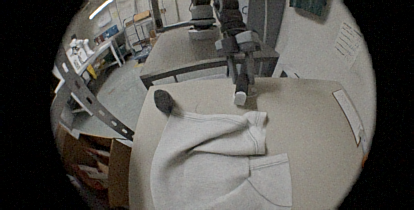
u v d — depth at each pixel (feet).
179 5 5.666
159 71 1.036
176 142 0.639
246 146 0.571
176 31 2.068
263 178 0.501
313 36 1.647
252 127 0.653
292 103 0.859
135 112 3.717
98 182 0.378
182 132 0.716
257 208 0.368
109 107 3.904
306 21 1.646
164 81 4.818
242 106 0.860
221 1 0.588
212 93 0.956
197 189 0.474
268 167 0.543
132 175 0.494
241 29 0.681
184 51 1.260
